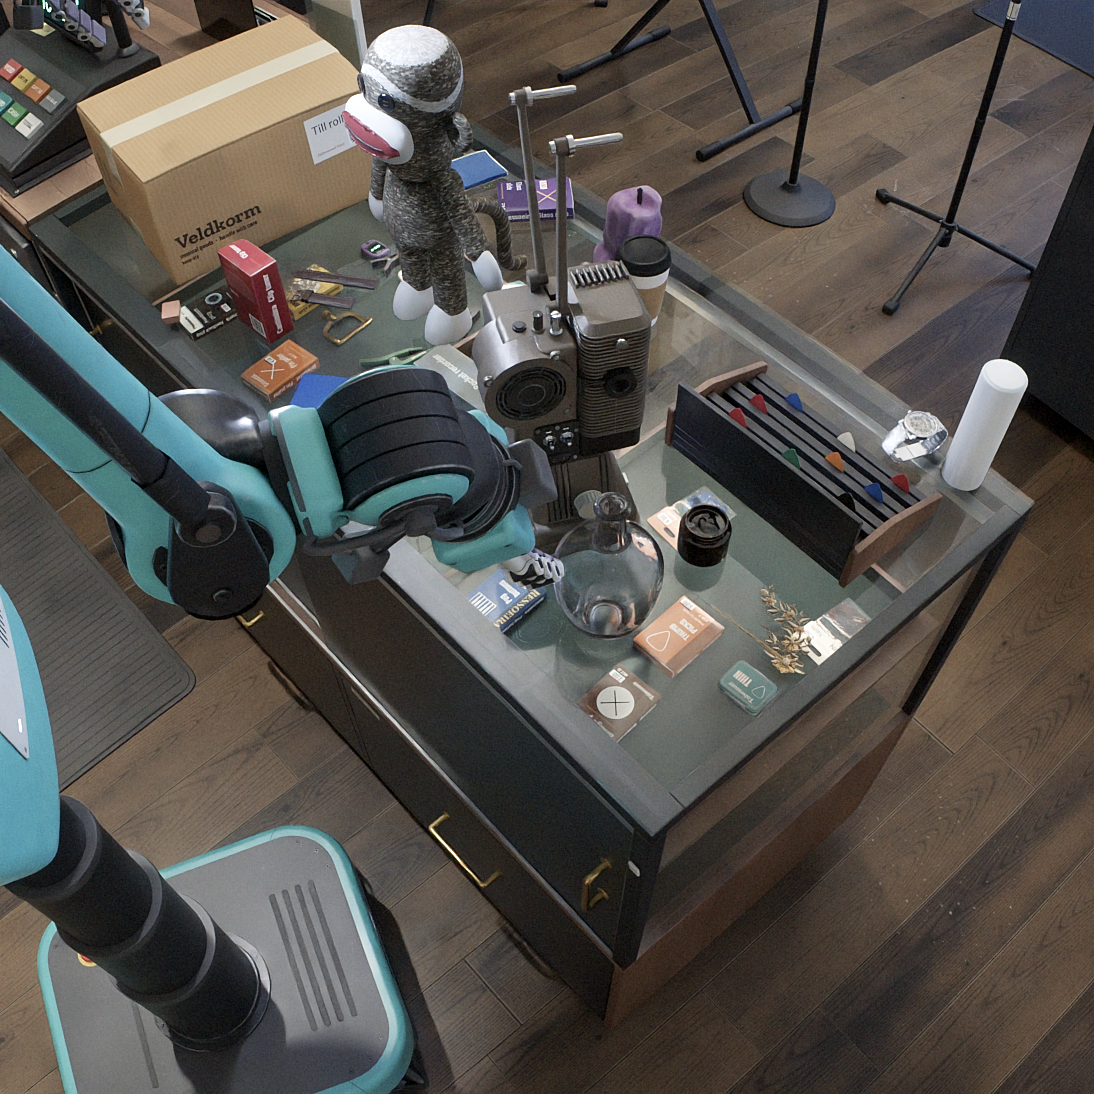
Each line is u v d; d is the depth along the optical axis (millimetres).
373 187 1185
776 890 1970
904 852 1984
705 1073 1843
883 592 1392
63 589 2342
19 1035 1938
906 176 2798
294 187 1341
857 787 1730
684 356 2526
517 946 1957
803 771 1552
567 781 1139
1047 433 2381
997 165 2815
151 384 1589
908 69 3039
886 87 2995
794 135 2893
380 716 1658
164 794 2124
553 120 2968
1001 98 2965
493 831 1541
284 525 512
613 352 953
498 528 619
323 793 2104
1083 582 2206
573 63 3101
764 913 1954
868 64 3054
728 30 3159
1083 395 2213
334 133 1305
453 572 1410
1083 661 2127
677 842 1275
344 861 1786
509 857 1565
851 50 3091
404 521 531
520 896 1679
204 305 1670
